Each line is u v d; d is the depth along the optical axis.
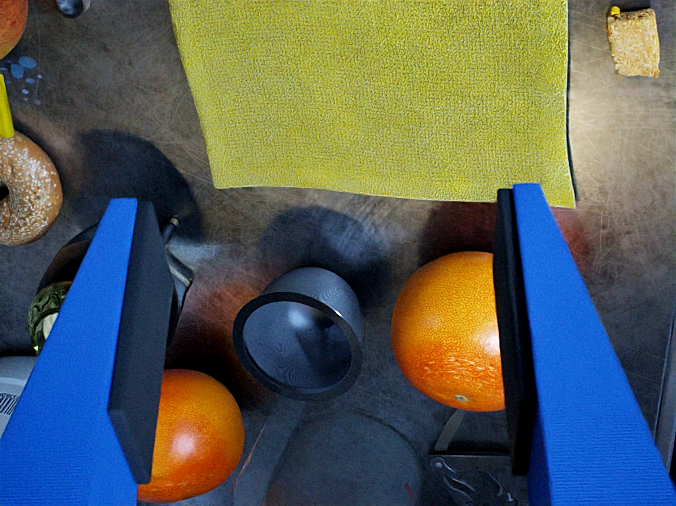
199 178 0.765
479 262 0.683
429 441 0.833
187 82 0.728
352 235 0.756
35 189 0.775
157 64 0.727
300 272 0.750
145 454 0.148
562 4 0.630
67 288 0.705
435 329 0.668
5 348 0.902
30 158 0.771
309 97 0.706
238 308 0.816
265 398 0.855
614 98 0.657
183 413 0.787
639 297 0.722
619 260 0.712
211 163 0.750
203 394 0.801
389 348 0.798
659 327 0.729
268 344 0.782
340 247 0.764
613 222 0.699
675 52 0.633
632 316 0.731
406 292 0.696
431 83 0.678
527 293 0.142
